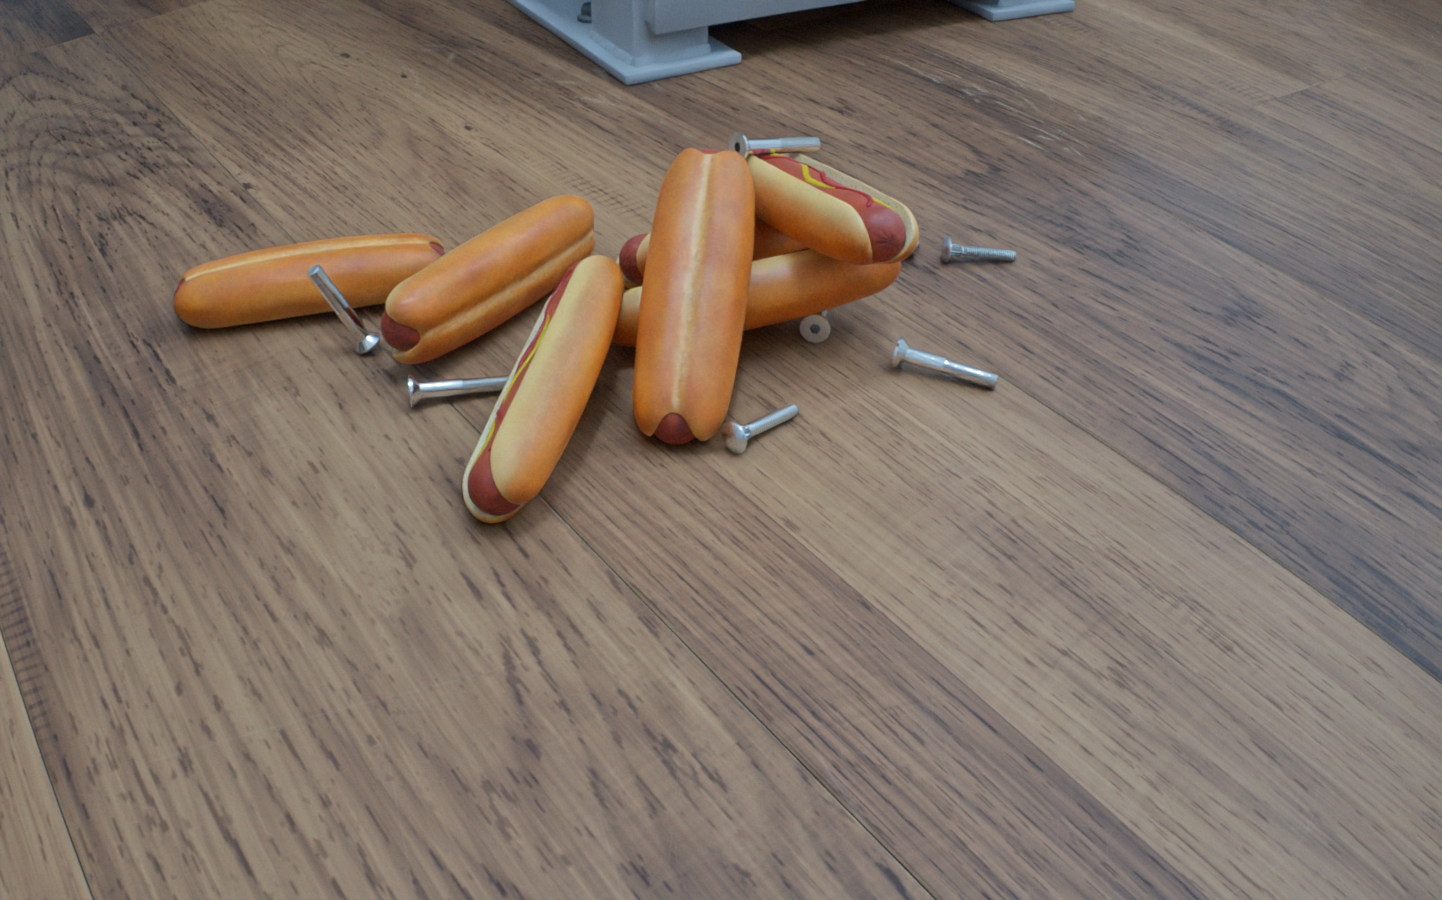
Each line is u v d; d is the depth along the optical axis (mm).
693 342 536
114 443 570
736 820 393
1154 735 407
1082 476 518
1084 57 922
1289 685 418
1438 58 977
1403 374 569
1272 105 851
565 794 404
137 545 512
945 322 618
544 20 993
